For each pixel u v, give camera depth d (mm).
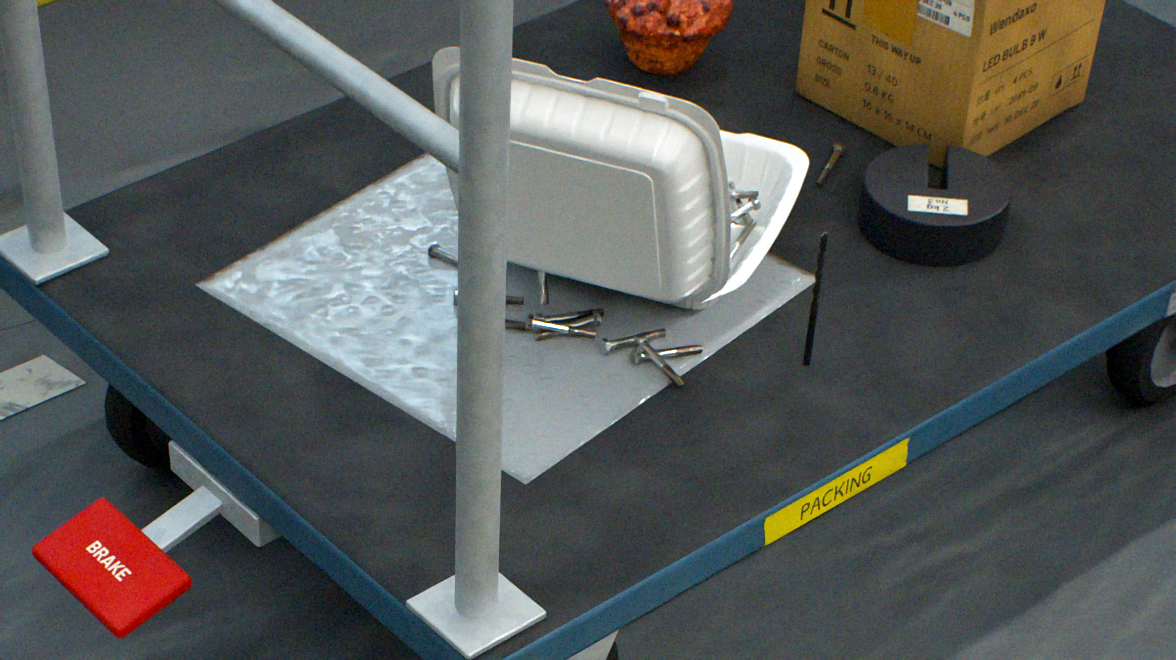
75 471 1828
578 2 1940
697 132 1454
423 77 1856
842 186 1762
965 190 1699
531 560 1469
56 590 1735
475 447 1333
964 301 1665
